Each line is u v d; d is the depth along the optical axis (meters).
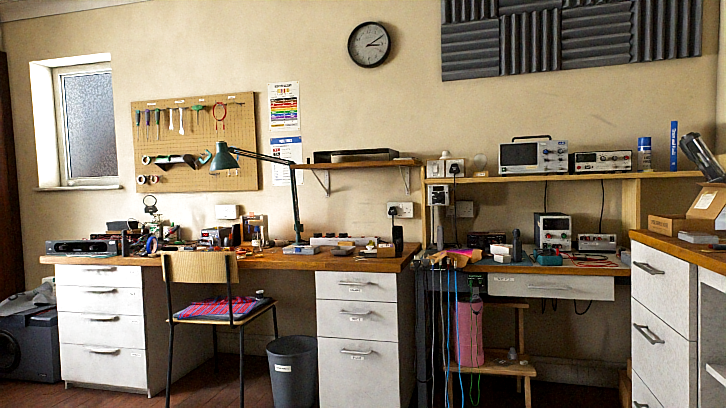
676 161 1.914
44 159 3.178
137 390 2.293
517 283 1.726
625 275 1.610
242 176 2.678
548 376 2.281
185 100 2.751
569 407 2.028
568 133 2.196
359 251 2.175
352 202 2.523
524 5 2.185
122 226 2.756
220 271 1.994
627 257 1.672
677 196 2.088
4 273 3.098
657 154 2.099
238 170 2.683
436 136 2.371
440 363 2.429
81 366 2.320
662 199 2.105
